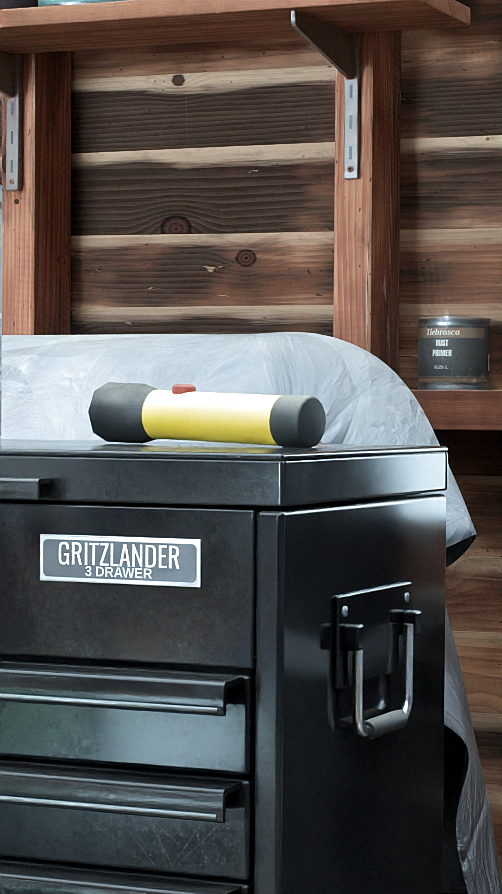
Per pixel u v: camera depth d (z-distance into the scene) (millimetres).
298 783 1347
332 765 1395
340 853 1410
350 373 2052
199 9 2282
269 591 1323
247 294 2569
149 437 1559
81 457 1371
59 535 1377
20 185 2567
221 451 1358
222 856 1339
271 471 1321
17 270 2578
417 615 1492
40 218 2583
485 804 2304
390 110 2450
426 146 2476
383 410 2036
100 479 1366
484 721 2460
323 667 1380
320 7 2239
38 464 1383
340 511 1401
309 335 2091
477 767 2298
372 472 1450
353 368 2060
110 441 1584
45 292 2596
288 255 2545
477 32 2455
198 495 1340
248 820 1333
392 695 1489
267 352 2029
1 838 1399
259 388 1986
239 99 2566
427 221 2483
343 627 1400
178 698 1319
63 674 1350
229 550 1333
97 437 1986
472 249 2458
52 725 1384
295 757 1342
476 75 2453
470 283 2462
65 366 2080
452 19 2303
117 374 2049
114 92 2629
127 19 2318
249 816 1334
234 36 2421
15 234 2578
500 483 2449
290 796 1336
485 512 2459
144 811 1328
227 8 2270
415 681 1529
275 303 2556
